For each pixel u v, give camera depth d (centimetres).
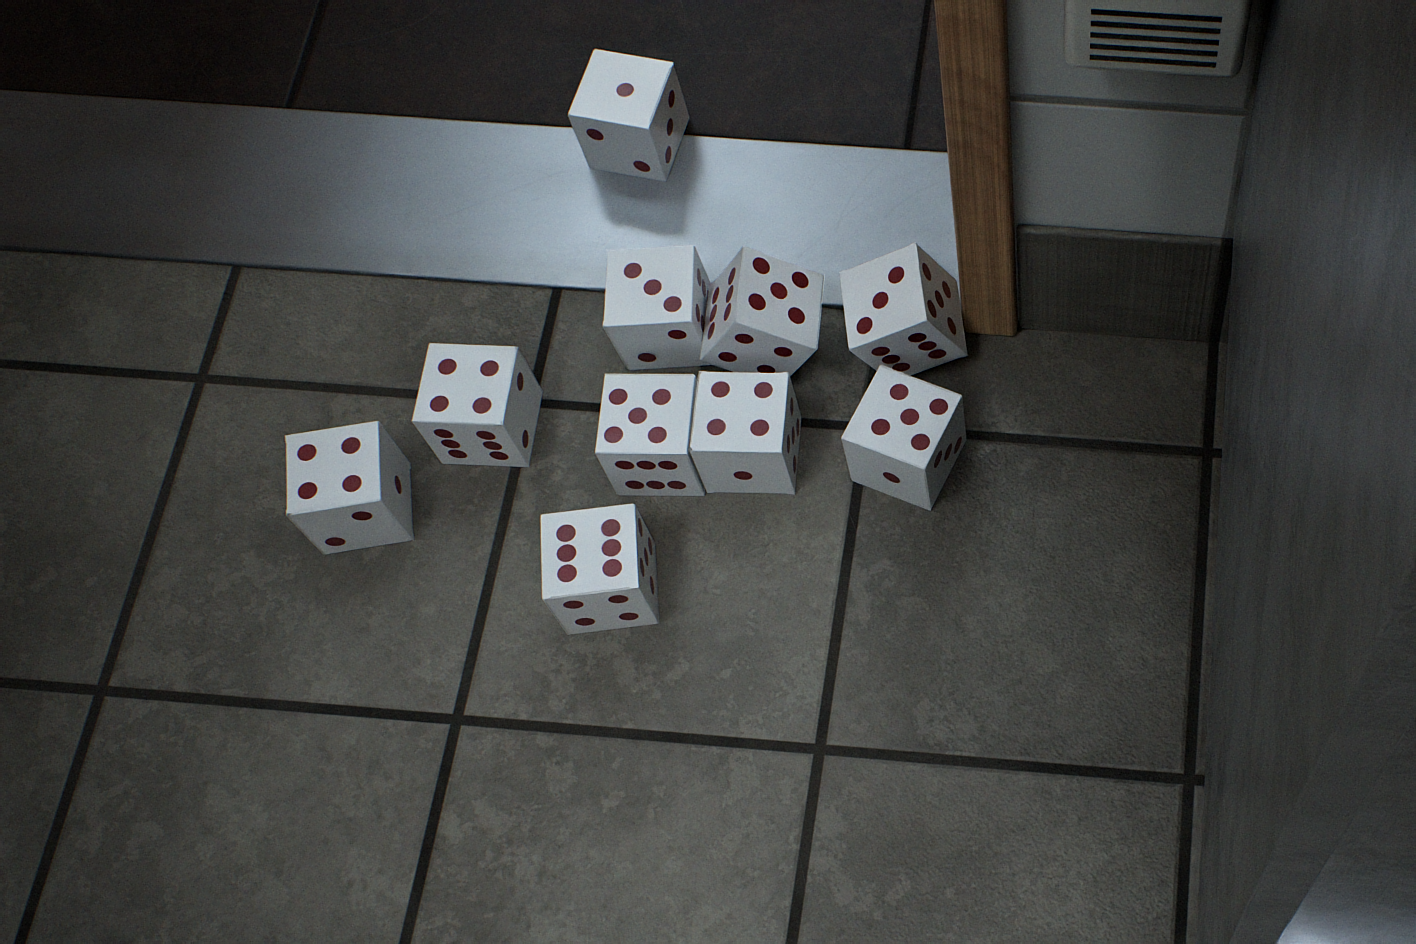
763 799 89.4
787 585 94.2
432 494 96.6
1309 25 54.7
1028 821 88.8
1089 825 88.7
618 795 89.6
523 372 95.5
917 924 86.8
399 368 99.8
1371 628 32.1
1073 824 88.7
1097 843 88.3
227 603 94.1
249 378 99.6
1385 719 35.6
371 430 92.4
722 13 109.9
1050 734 90.7
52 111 107.0
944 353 96.7
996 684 91.8
